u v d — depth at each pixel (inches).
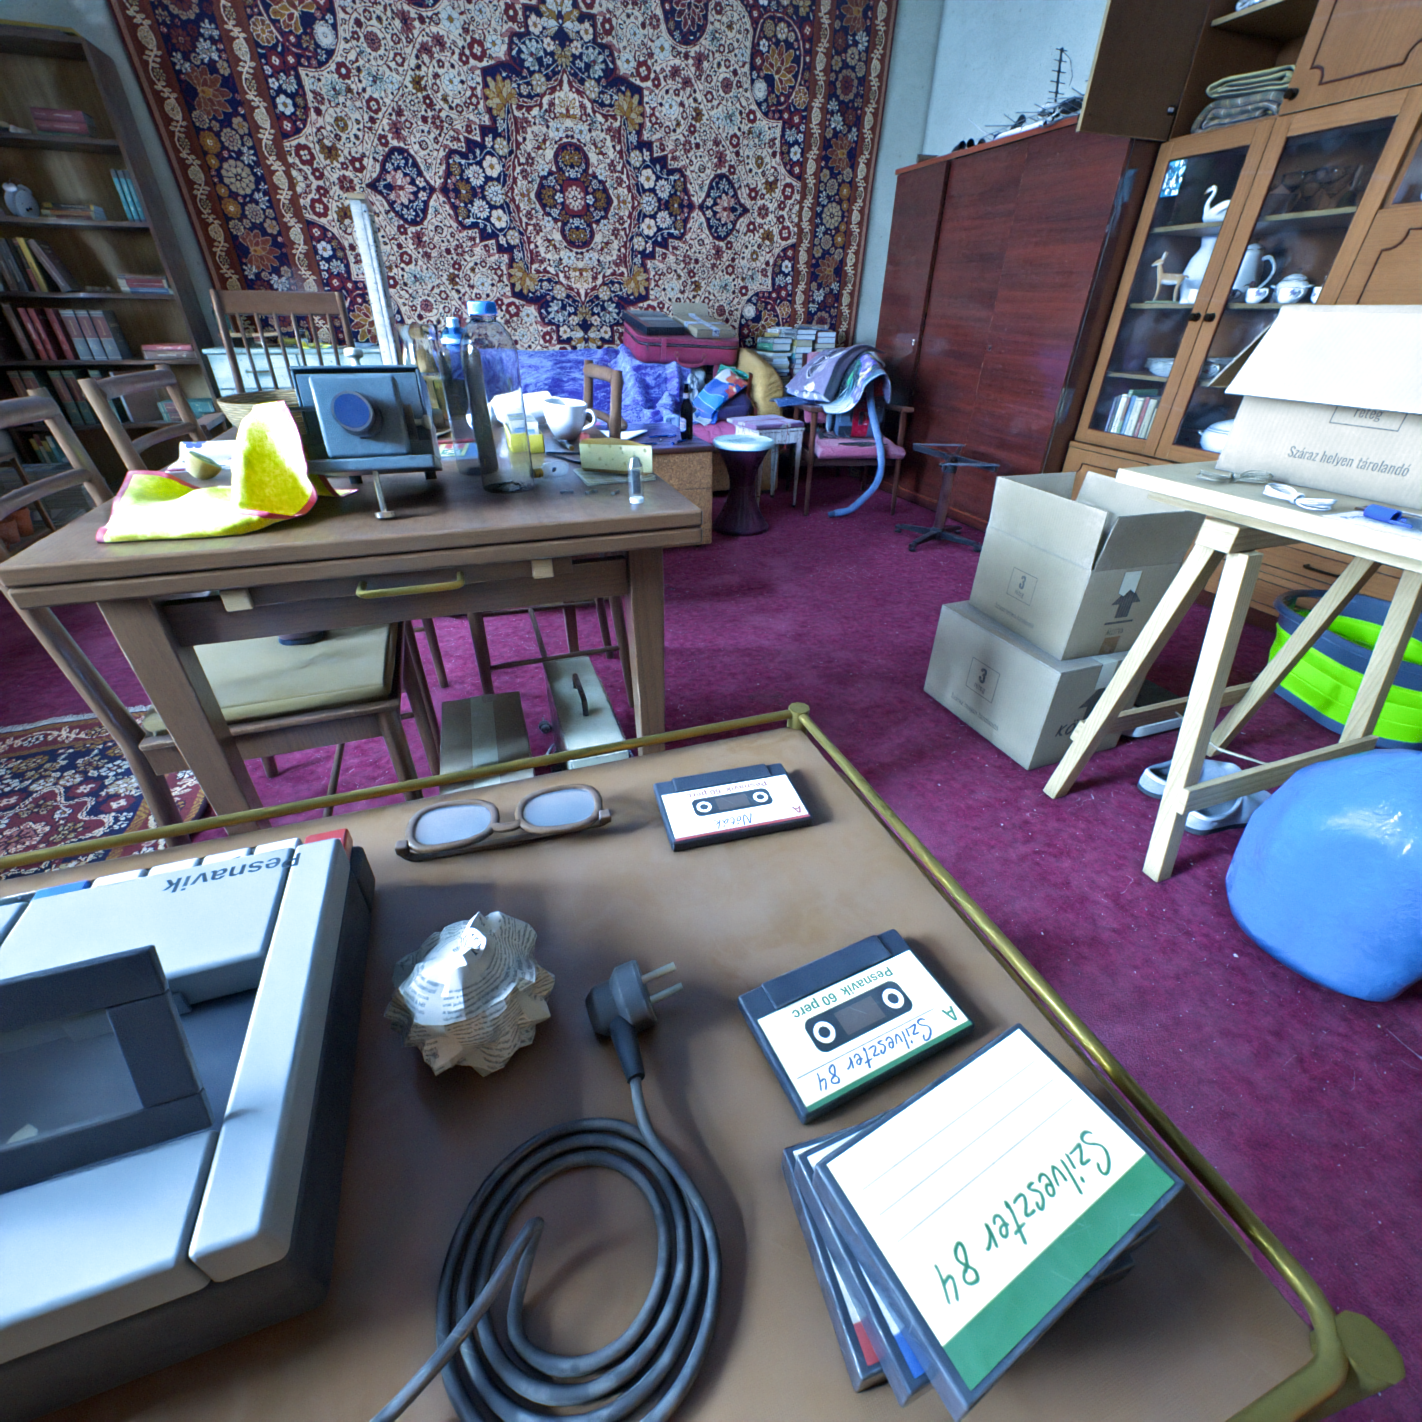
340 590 32.34
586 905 14.99
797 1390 8.30
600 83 136.59
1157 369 103.55
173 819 41.15
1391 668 52.89
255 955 10.69
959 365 133.88
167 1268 7.23
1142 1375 8.46
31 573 27.11
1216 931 48.45
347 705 41.37
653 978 12.19
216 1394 8.20
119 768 63.19
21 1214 7.58
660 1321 8.71
